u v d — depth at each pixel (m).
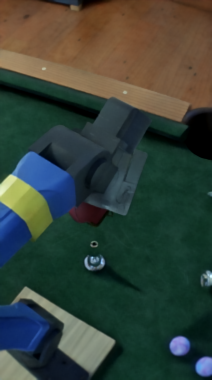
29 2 3.034
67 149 0.501
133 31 2.775
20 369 0.760
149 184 1.044
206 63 2.573
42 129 1.154
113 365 0.784
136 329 0.829
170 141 1.128
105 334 0.823
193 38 2.738
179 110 1.130
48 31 2.780
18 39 2.730
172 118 1.112
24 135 1.141
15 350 0.717
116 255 0.930
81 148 0.502
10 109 1.203
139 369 0.778
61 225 0.976
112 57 2.596
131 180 0.701
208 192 1.029
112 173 0.541
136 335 0.821
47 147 0.507
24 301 0.679
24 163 0.490
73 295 0.874
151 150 1.109
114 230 0.968
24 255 0.929
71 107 1.205
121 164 0.677
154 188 1.037
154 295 0.873
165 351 0.800
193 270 0.906
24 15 2.918
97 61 2.571
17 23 2.854
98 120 0.563
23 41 2.714
